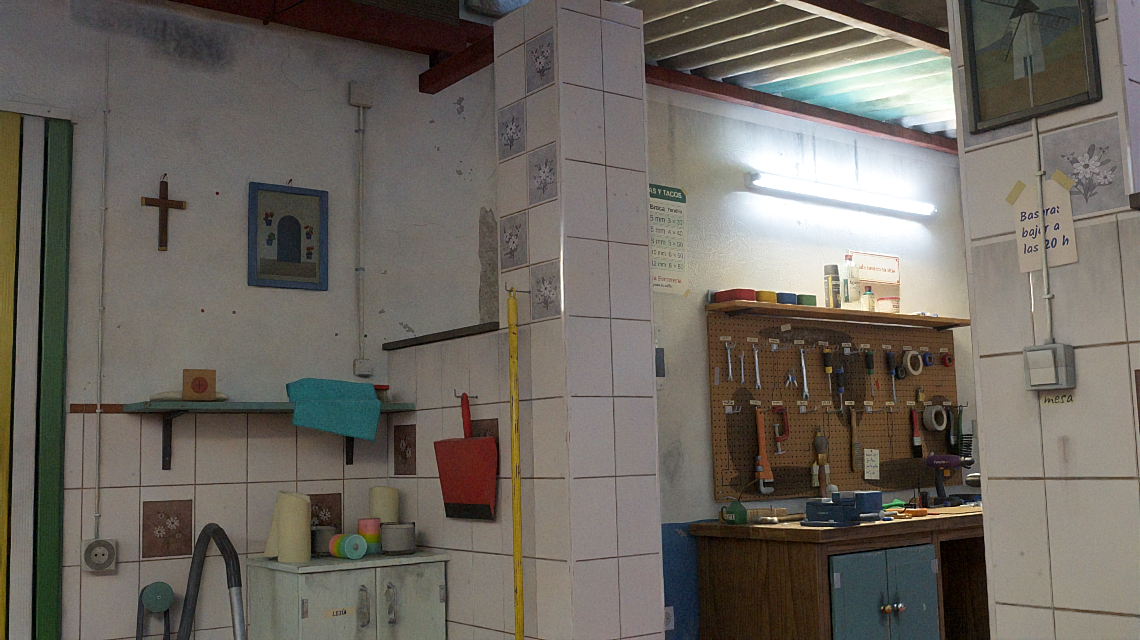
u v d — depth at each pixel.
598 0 3.013
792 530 3.840
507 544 2.978
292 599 2.977
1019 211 1.827
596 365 2.869
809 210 4.882
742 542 4.094
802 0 3.256
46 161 3.080
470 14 3.918
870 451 4.909
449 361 3.265
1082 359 1.731
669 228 4.368
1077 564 1.719
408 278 3.653
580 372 2.836
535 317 2.926
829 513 3.872
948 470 4.913
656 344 4.180
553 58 2.920
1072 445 1.736
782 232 4.761
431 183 3.746
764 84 4.683
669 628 4.131
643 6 3.673
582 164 2.915
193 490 3.160
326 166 3.521
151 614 3.052
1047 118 1.797
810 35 3.827
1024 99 1.824
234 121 3.355
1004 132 1.858
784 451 4.557
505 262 3.053
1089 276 1.728
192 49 3.301
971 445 5.240
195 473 3.171
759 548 4.025
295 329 3.399
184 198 3.238
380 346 3.565
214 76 3.332
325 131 3.532
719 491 4.342
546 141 2.926
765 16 3.719
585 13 2.980
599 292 2.901
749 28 3.800
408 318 3.636
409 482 3.421
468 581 3.125
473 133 3.869
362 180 3.572
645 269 3.005
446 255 3.749
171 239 3.202
